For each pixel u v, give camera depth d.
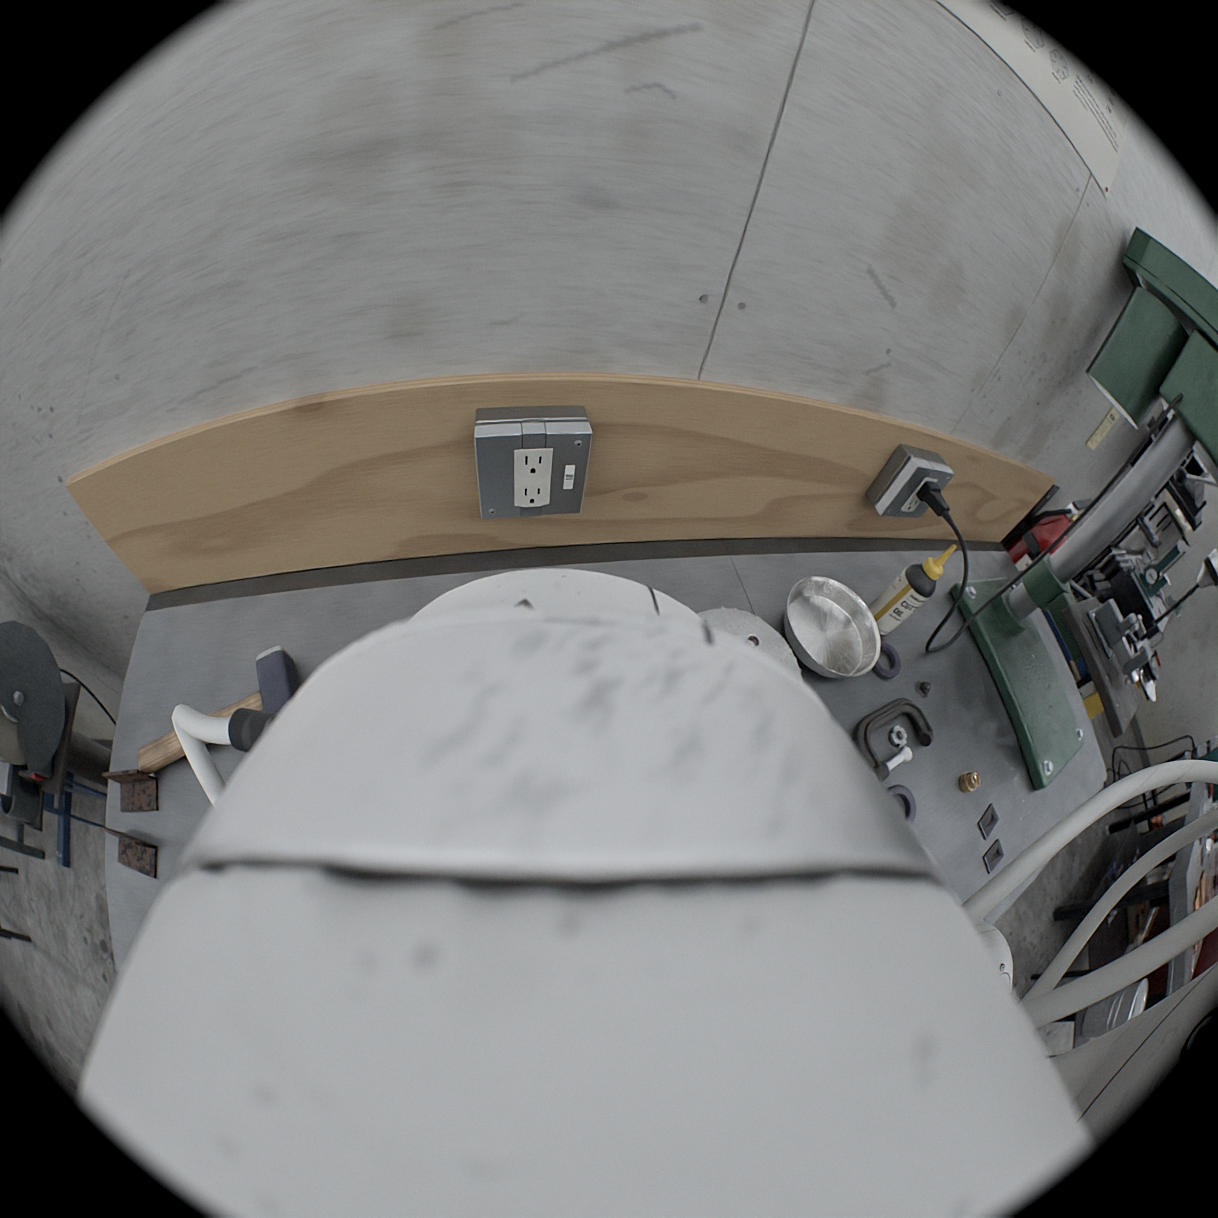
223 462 0.312
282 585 0.463
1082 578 1.448
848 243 0.265
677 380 0.389
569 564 0.547
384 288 0.253
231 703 0.370
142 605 0.436
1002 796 0.445
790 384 0.414
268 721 0.059
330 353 0.284
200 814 0.295
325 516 0.420
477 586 0.074
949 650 0.580
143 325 0.165
